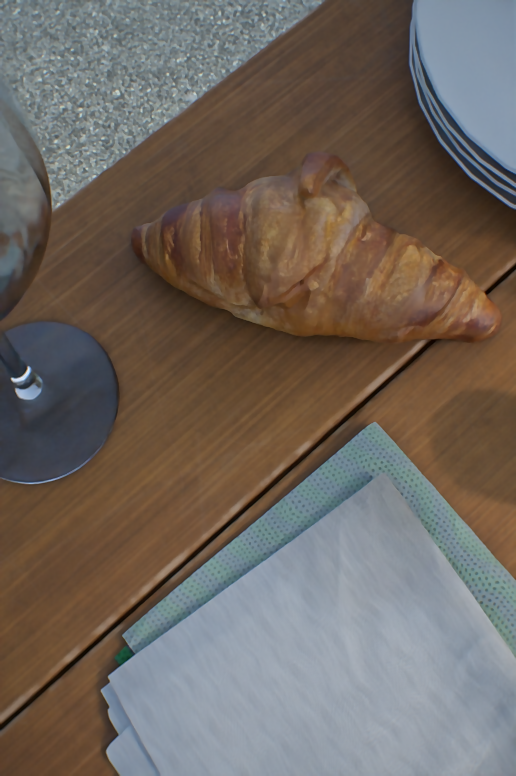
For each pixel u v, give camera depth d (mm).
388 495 391
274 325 411
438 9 444
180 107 1546
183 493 407
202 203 412
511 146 417
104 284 443
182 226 410
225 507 404
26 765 372
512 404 413
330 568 384
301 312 398
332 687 368
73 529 404
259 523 398
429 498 393
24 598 395
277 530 396
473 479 403
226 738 364
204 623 380
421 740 360
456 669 367
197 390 423
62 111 1554
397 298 395
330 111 470
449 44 439
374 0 492
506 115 427
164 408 421
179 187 459
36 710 379
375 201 451
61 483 411
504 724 357
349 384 420
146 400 422
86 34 1606
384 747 360
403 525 386
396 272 395
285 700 367
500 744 356
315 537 389
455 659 367
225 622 379
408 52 480
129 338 433
